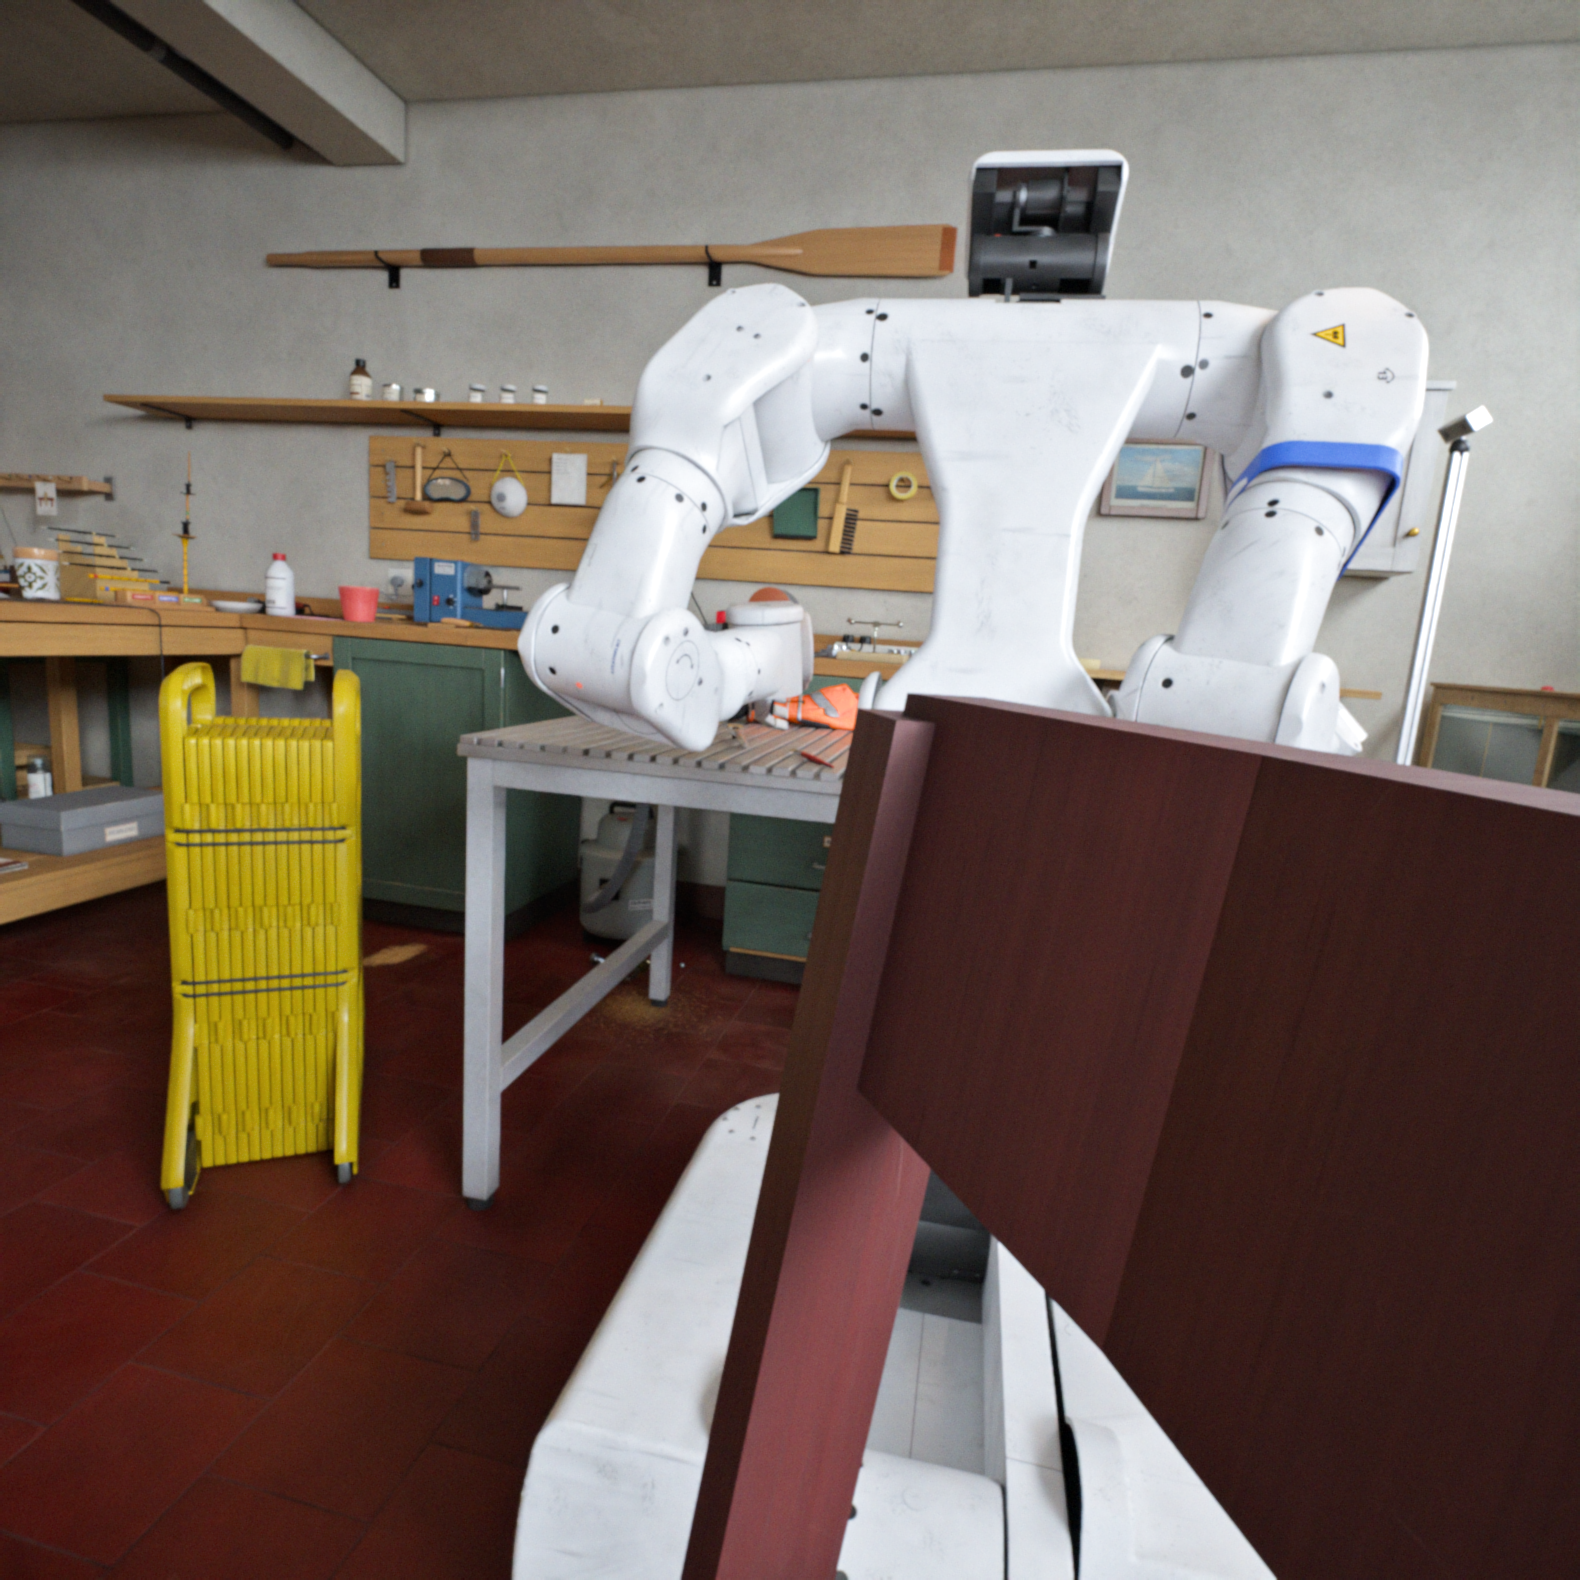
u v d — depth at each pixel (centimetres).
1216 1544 56.9
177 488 312.6
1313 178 228.5
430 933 261.6
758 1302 21.5
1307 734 58.8
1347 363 63.7
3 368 320.4
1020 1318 75.3
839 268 252.6
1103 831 14.0
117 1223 133.6
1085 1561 55.9
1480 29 211.6
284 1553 89.2
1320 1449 9.5
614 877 227.3
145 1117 160.8
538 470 281.6
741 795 123.5
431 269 281.4
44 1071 173.4
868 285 254.9
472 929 134.8
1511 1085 8.3
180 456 310.4
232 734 144.8
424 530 295.1
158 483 313.9
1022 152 74.5
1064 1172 13.9
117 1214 135.5
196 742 138.7
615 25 232.6
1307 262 231.5
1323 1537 9.4
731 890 237.4
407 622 276.4
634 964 197.8
